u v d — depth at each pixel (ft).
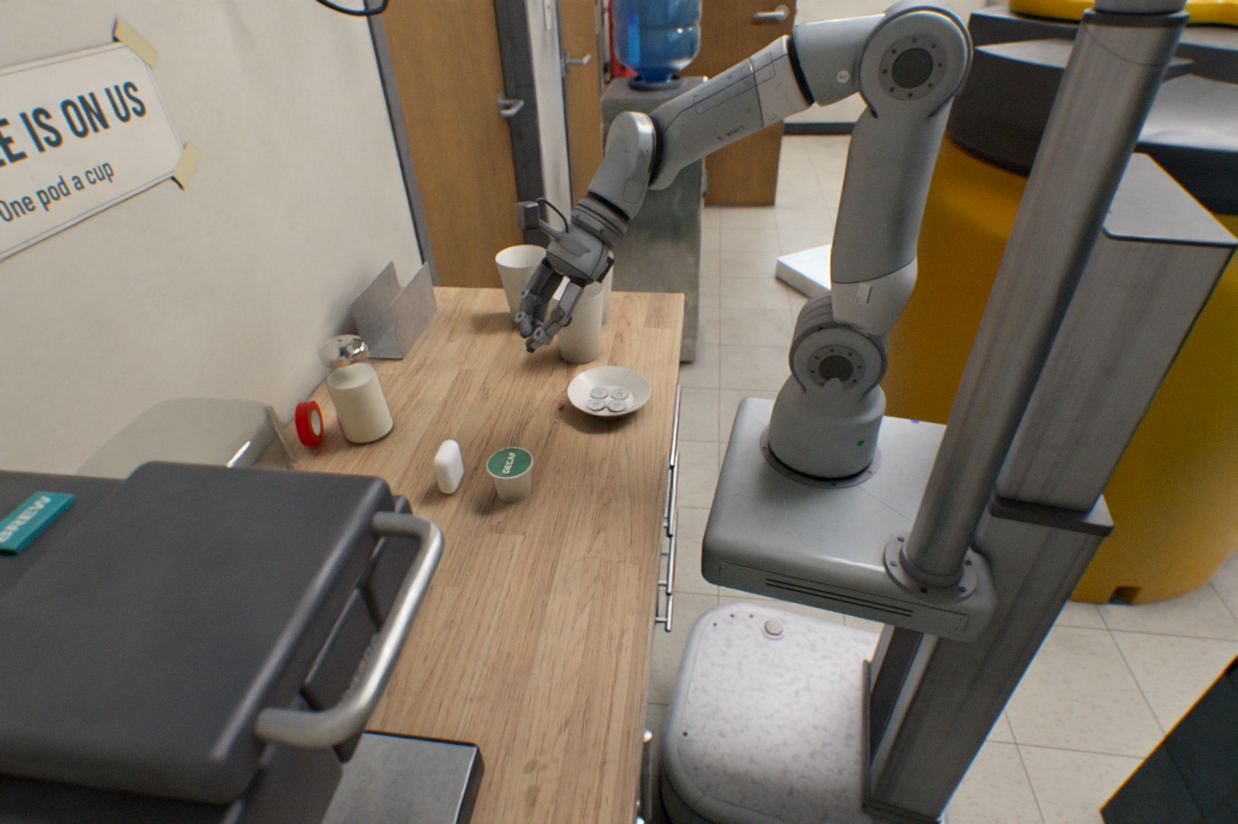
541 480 2.491
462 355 3.233
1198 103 3.616
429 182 4.810
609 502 2.383
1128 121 1.328
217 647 0.847
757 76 1.977
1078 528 2.138
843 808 3.500
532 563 2.173
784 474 2.658
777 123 11.798
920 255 5.280
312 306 3.013
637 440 2.656
